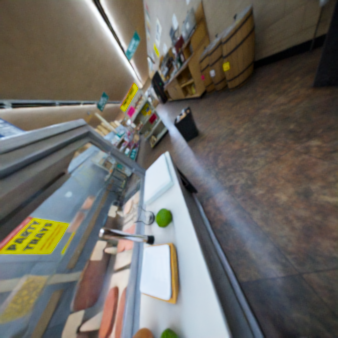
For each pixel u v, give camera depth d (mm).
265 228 611
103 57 3186
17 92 1779
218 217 839
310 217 514
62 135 329
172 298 177
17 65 1572
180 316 180
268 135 875
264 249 572
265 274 528
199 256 206
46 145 273
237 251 650
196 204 874
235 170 936
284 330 423
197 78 2273
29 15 1380
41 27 1553
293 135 742
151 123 3306
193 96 2839
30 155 233
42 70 1914
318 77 749
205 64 1893
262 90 1187
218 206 884
